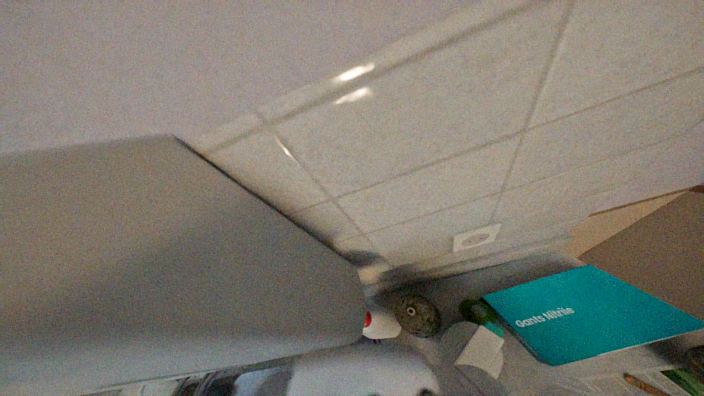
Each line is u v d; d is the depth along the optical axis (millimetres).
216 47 83
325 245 227
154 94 93
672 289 373
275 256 122
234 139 114
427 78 103
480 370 132
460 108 120
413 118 120
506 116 130
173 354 58
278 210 171
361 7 80
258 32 81
